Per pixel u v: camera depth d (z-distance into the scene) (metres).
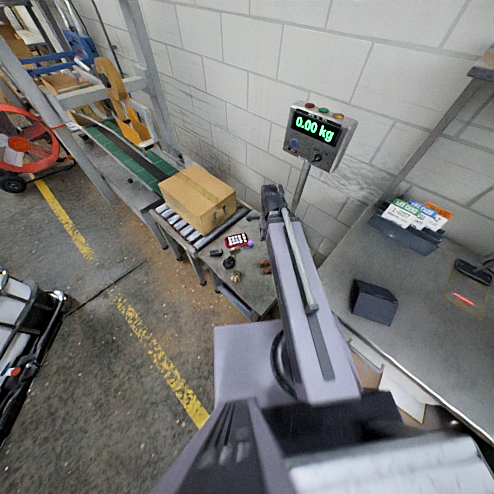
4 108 1.948
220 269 1.092
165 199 1.303
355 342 0.737
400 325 0.678
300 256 0.462
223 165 1.852
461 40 0.588
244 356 0.499
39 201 2.205
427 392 0.590
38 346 1.289
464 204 0.806
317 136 0.770
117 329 1.463
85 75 1.483
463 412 0.548
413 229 0.842
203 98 1.503
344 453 0.288
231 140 1.564
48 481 1.034
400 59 0.693
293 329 0.397
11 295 1.142
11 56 0.963
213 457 0.139
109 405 1.214
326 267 0.802
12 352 1.165
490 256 0.849
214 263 1.113
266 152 1.386
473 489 0.252
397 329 0.670
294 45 0.889
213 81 1.337
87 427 1.156
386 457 0.267
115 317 1.511
